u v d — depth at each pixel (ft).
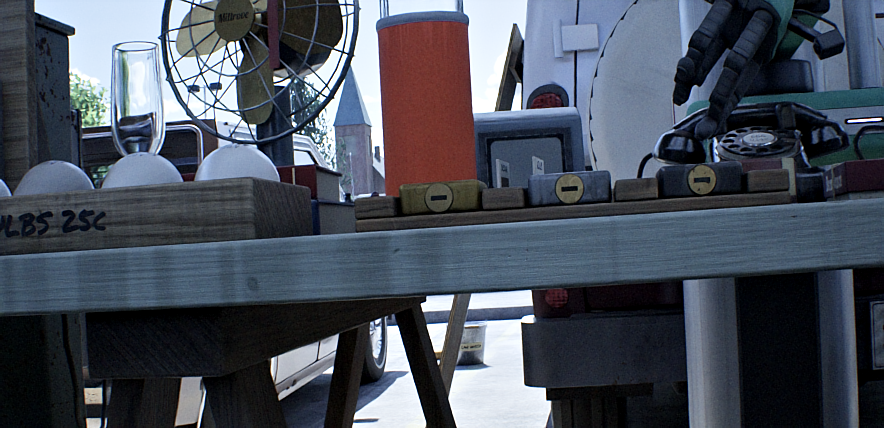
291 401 18.651
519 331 30.613
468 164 2.558
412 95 2.517
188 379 11.150
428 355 4.065
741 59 2.988
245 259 1.871
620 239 1.776
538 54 8.682
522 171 3.367
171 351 1.992
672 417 14.505
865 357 7.821
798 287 5.486
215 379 2.074
